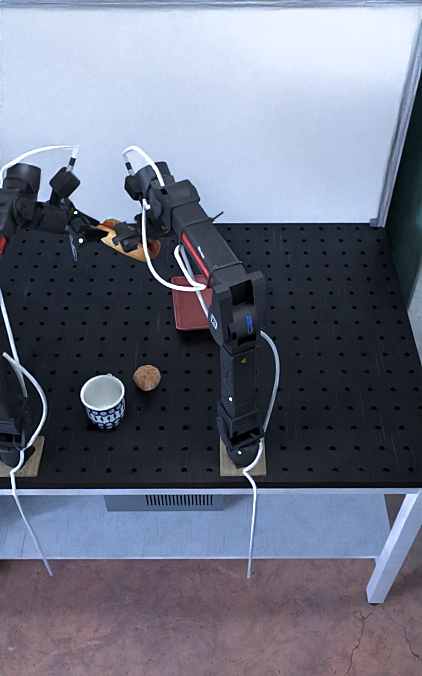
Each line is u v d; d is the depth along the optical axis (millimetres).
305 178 1788
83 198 1835
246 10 1463
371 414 1460
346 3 1434
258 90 1602
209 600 1897
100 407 1460
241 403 1245
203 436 1423
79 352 1580
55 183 1277
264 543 1765
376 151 1727
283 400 1486
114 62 1550
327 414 1460
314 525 1799
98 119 1658
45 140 1701
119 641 1824
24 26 1488
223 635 1833
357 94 1610
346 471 1366
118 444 1410
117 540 1772
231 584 1927
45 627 1849
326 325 1636
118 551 1751
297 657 1795
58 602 1895
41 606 1887
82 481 1352
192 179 1790
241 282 1064
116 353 1578
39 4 1434
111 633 1838
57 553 1748
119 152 1728
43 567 1963
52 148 1237
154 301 1692
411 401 1483
